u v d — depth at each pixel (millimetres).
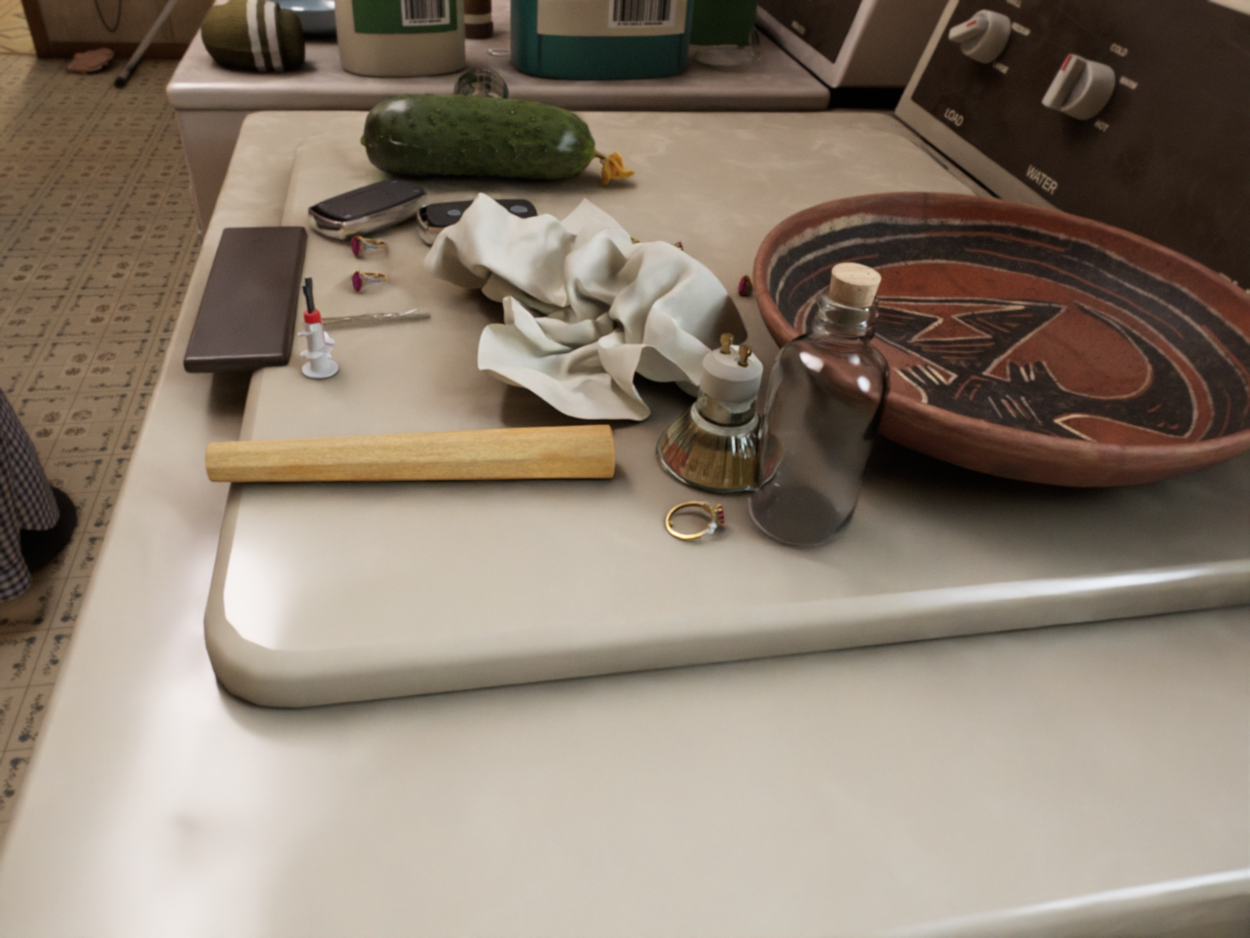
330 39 903
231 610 304
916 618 329
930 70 786
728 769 292
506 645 302
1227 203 515
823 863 269
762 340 462
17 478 1469
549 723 301
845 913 258
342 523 340
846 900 261
